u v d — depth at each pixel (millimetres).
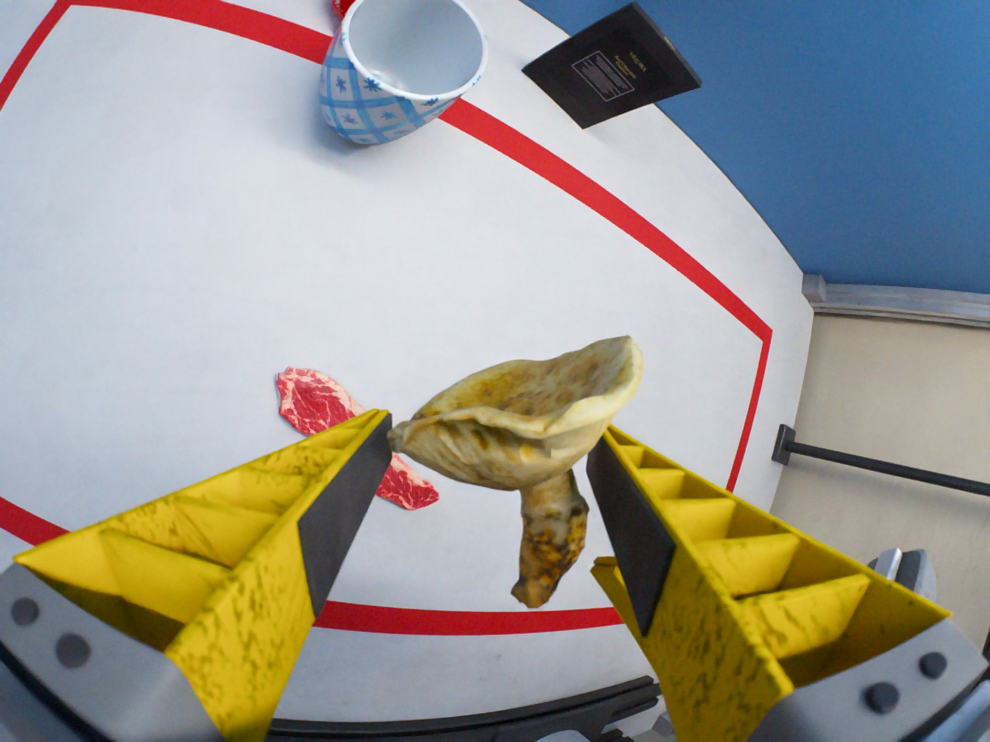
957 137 203
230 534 55
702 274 482
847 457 539
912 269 454
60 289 182
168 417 234
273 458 77
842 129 313
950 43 119
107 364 208
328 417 282
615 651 488
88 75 157
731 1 238
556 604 420
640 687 512
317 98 257
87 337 198
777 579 57
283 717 280
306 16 237
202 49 204
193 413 243
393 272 304
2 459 157
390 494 310
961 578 342
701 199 473
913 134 249
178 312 232
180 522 55
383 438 106
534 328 368
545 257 367
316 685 297
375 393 307
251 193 246
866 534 531
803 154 386
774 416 624
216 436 252
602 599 456
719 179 492
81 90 157
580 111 351
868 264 517
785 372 632
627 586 72
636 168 413
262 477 68
